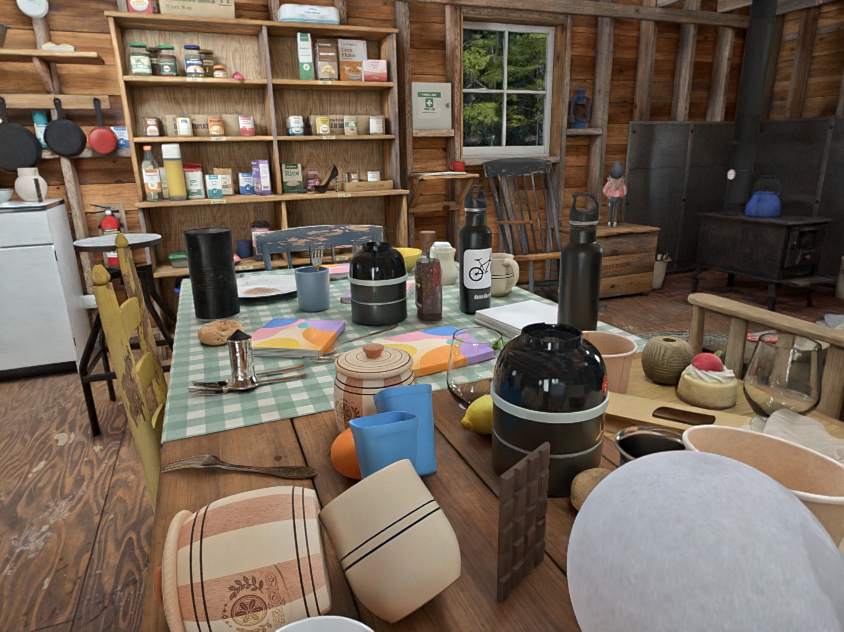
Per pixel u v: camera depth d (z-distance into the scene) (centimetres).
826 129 419.1
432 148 393.4
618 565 28.7
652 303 401.3
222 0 285.0
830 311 371.6
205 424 76.5
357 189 337.4
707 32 453.4
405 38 350.9
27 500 185.5
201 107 318.0
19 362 280.2
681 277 476.1
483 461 66.2
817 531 28.1
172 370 96.0
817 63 435.7
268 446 70.6
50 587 147.6
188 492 61.3
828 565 26.9
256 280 156.7
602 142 426.1
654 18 409.2
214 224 337.2
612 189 410.8
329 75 319.9
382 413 59.1
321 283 128.0
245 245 336.0
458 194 392.8
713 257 407.4
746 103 381.7
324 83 313.3
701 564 26.5
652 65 424.5
